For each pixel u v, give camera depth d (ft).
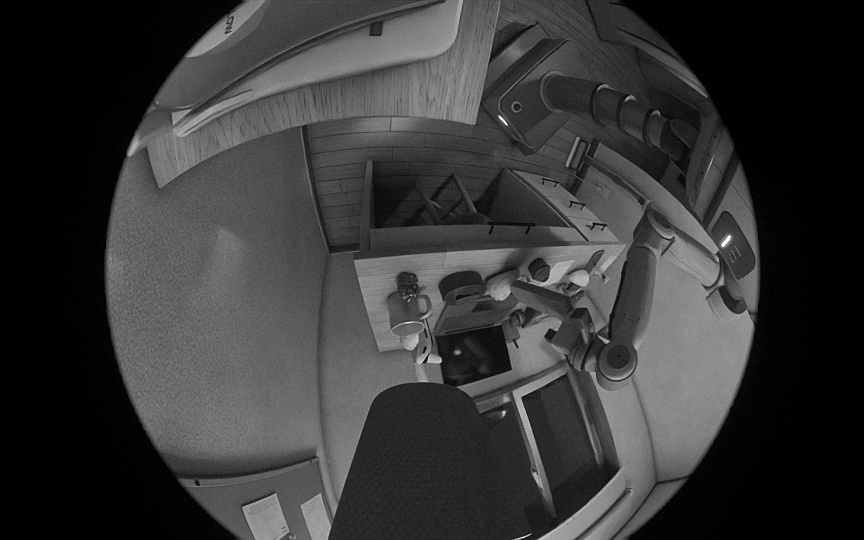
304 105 0.351
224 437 0.388
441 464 0.278
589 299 3.755
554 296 1.095
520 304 2.440
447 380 2.104
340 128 2.184
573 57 1.102
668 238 0.728
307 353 2.013
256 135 0.347
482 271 1.636
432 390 0.577
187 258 0.469
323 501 0.845
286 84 0.239
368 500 0.173
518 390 2.646
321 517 0.630
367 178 2.203
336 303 2.975
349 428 1.821
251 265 1.134
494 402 2.590
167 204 0.281
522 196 2.969
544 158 3.235
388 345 2.418
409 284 1.360
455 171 3.207
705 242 0.952
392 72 0.355
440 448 0.328
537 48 1.272
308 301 2.359
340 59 0.241
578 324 0.748
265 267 1.354
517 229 1.749
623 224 2.756
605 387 0.658
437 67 0.364
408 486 0.218
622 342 0.639
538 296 1.211
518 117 1.908
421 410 0.469
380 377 2.348
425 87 0.410
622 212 2.725
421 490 0.211
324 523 0.590
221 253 0.773
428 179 3.224
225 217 0.793
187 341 0.402
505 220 3.552
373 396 2.163
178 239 0.394
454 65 0.363
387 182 3.086
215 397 0.474
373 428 0.380
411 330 1.604
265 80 0.200
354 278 3.354
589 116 1.252
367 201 1.832
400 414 0.449
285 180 1.687
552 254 1.719
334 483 1.261
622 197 2.643
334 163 2.566
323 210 3.121
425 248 1.357
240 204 0.951
